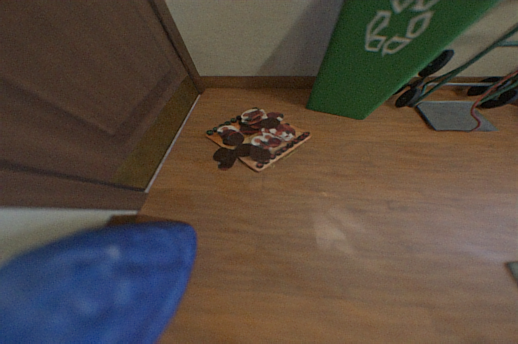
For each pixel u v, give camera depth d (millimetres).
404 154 532
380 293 329
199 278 354
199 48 622
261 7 486
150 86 452
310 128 619
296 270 357
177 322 314
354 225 408
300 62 654
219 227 416
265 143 507
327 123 632
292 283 344
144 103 439
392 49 381
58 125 267
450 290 329
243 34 563
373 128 608
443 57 499
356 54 418
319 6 476
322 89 560
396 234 393
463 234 388
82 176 310
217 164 534
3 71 205
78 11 277
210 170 521
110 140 354
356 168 507
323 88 555
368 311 314
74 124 286
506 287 328
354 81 490
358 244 383
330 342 292
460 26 308
